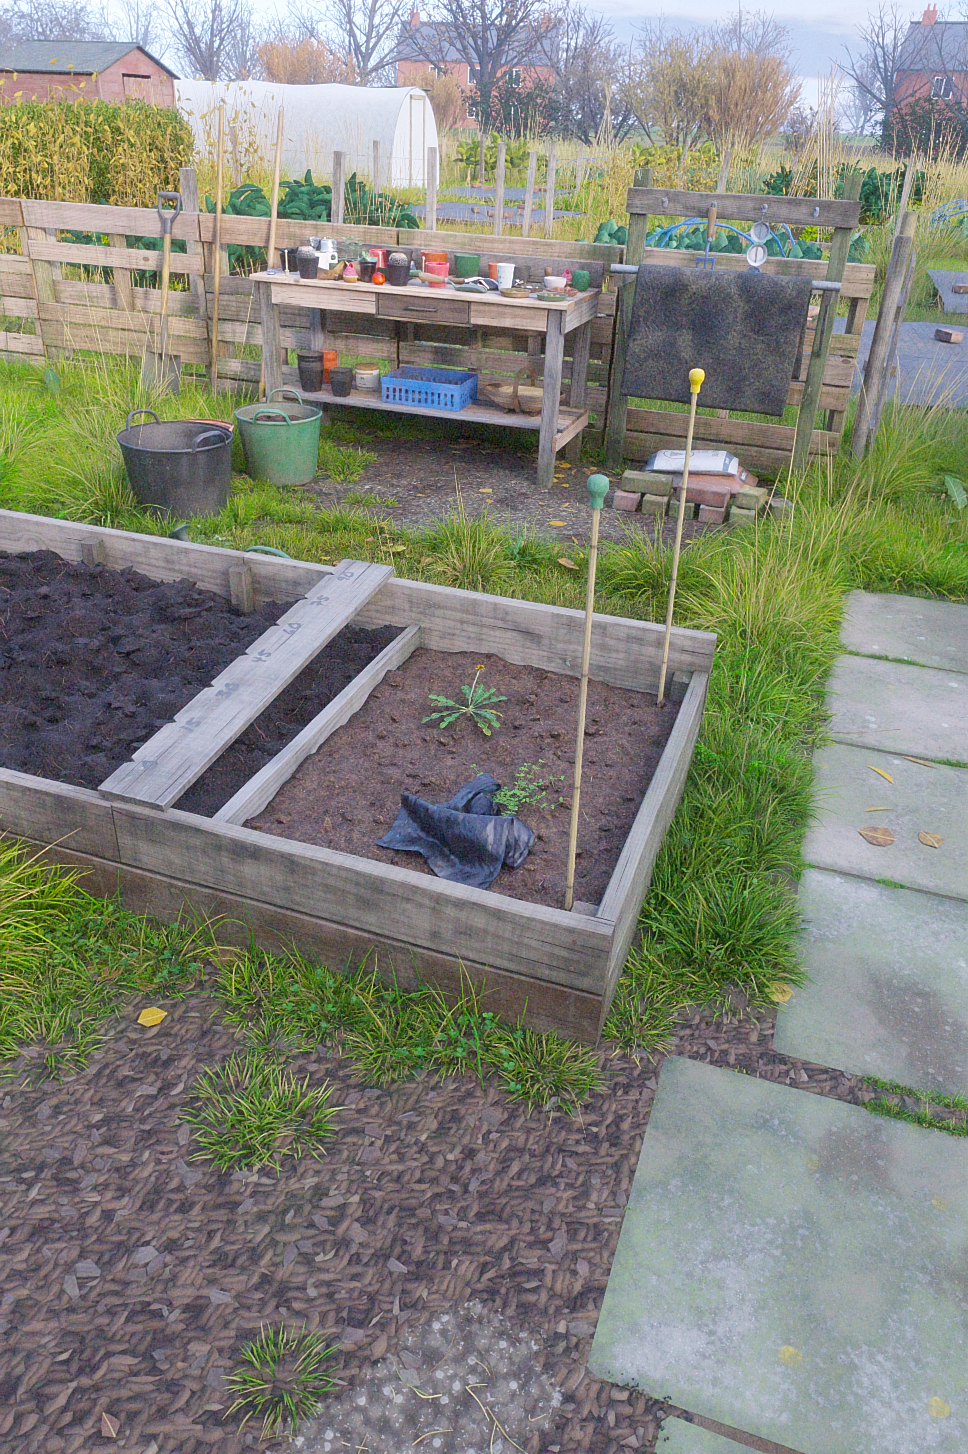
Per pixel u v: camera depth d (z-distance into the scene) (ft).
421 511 14.595
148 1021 6.252
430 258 15.948
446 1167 5.475
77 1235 5.064
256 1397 4.459
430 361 17.559
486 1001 6.305
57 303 19.959
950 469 16.573
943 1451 4.377
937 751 9.405
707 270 14.188
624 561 11.965
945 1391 4.588
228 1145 5.499
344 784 7.368
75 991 6.412
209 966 6.675
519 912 5.897
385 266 16.384
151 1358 4.580
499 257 16.169
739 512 14.450
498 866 6.459
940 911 7.450
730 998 6.627
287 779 7.388
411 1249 5.070
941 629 11.764
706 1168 5.526
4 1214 5.144
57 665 8.091
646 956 6.914
